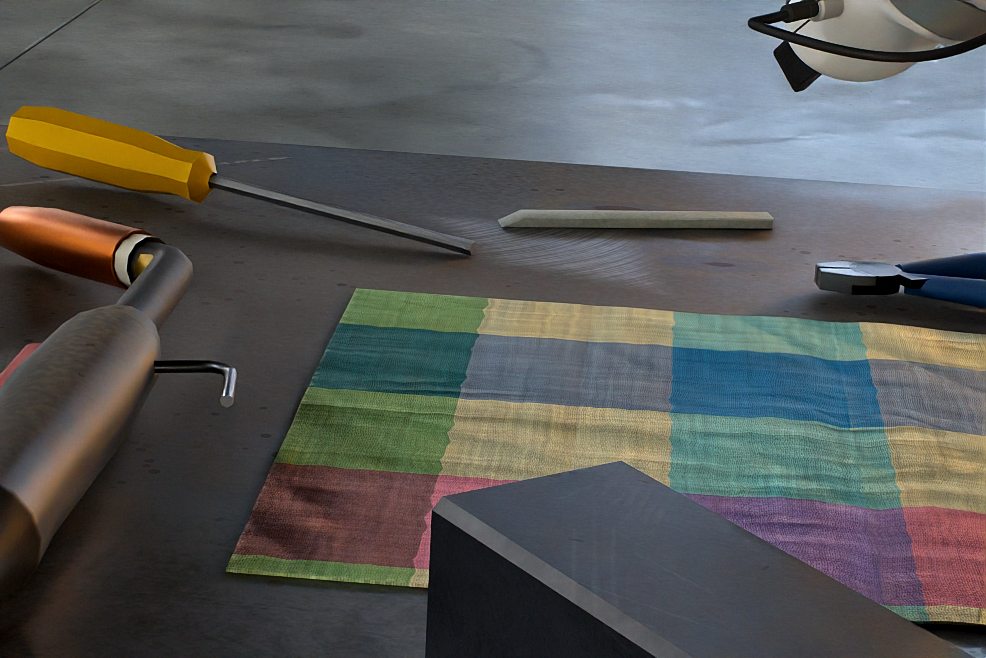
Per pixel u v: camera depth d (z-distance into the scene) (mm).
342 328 864
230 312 879
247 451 741
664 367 837
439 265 954
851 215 1067
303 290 911
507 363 834
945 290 930
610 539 535
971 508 718
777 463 747
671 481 730
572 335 869
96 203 1020
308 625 620
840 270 939
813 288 950
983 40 820
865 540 693
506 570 529
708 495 720
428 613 562
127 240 870
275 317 876
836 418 795
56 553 657
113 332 736
